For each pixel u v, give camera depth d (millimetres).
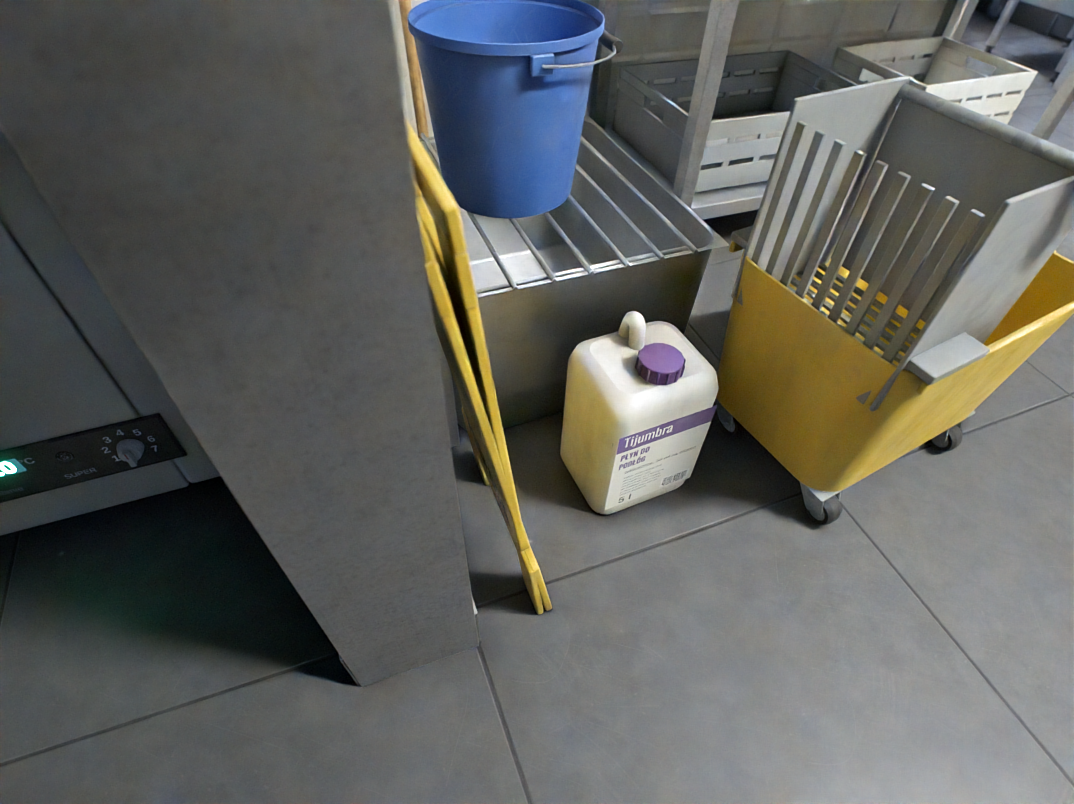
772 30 1522
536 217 1298
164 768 658
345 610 570
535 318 842
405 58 1268
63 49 203
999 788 658
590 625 785
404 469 446
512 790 654
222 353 317
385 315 338
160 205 252
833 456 776
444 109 780
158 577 816
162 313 288
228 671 733
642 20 1388
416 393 393
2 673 721
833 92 640
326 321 327
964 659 758
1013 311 866
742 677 742
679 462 862
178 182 249
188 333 301
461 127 784
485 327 820
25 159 222
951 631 784
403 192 289
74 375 672
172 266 273
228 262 282
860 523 897
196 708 703
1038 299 832
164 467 821
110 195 242
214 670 734
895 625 789
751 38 1518
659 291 893
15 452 712
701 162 1175
